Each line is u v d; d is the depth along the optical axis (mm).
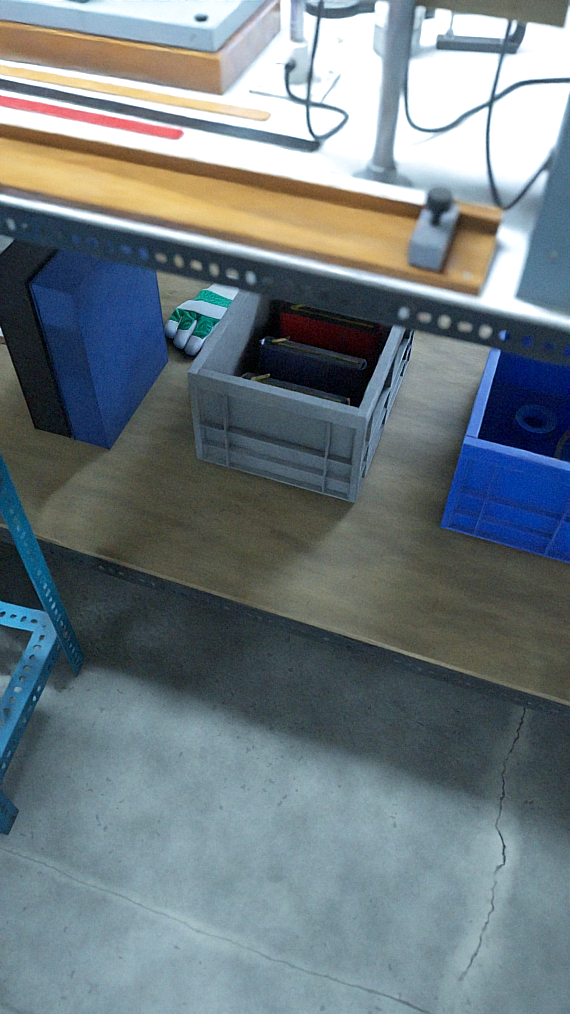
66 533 1332
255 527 1345
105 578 1513
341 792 1269
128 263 796
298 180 757
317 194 762
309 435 1297
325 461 1312
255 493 1391
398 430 1489
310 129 833
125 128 872
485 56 1010
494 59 1005
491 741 1324
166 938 1135
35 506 1366
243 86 946
